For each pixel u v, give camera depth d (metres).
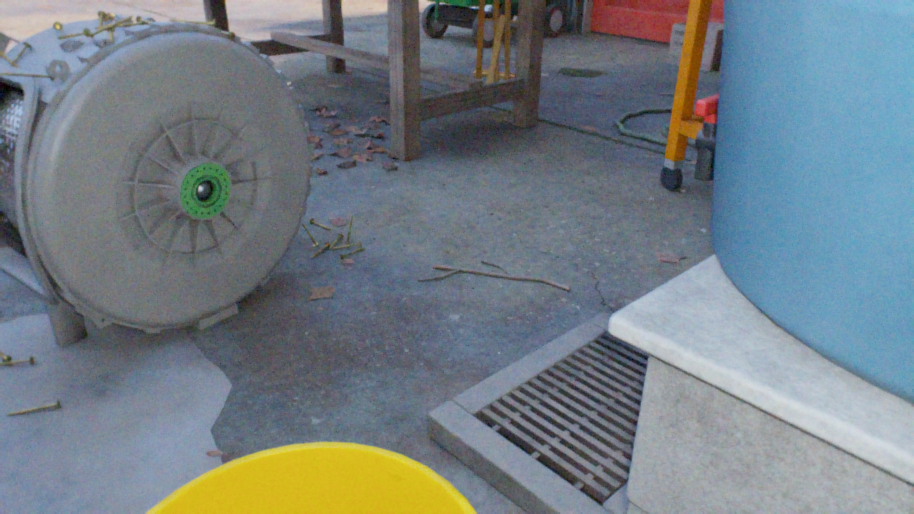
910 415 0.484
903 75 0.405
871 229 0.452
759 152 0.532
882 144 0.428
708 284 0.648
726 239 0.613
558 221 1.777
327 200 1.879
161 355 1.215
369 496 0.649
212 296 1.280
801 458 0.529
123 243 1.111
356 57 2.677
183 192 1.154
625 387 1.085
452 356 1.230
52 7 5.114
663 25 4.174
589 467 0.927
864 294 0.471
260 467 0.628
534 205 1.872
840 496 0.515
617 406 1.042
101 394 1.117
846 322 0.490
